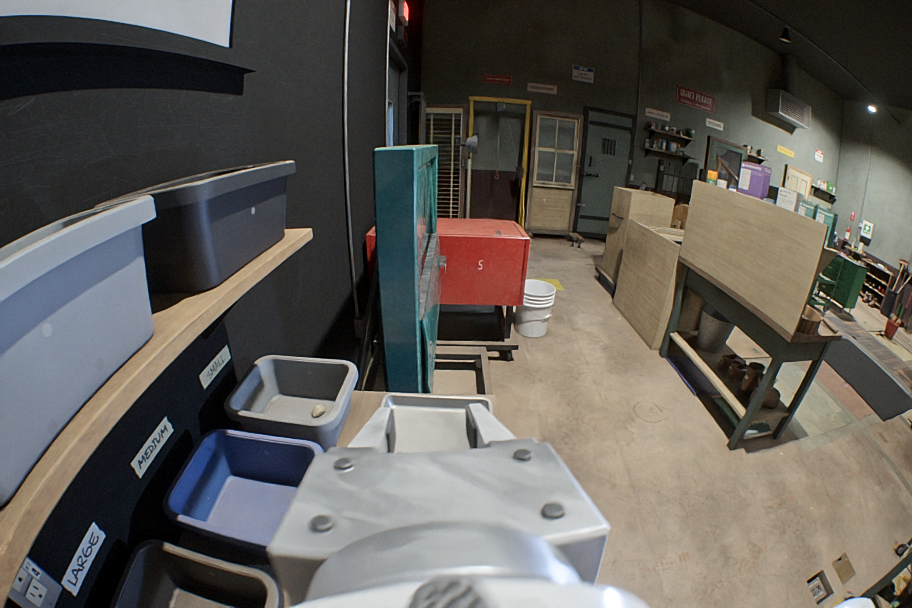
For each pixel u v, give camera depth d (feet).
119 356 0.750
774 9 7.959
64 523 0.730
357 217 6.297
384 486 0.314
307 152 3.744
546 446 0.386
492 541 0.201
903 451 3.625
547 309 8.598
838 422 5.252
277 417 2.038
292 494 1.908
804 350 4.222
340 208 5.247
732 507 4.128
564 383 7.251
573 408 6.549
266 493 1.881
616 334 9.144
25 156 0.573
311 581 0.219
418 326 3.088
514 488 0.308
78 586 0.647
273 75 2.607
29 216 0.676
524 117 16.036
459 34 13.997
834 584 2.171
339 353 5.507
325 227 4.644
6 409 0.312
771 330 4.491
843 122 13.374
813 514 3.475
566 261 14.546
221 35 1.597
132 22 0.832
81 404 0.580
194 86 1.617
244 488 1.881
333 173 4.760
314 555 0.217
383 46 6.802
